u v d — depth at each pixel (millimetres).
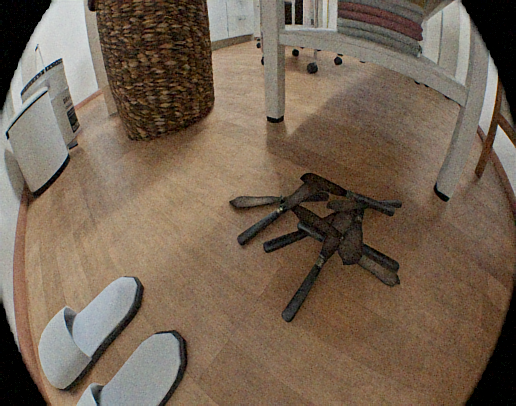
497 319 142
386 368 184
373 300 247
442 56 1143
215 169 459
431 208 345
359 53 353
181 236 341
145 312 252
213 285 282
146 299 266
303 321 242
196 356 217
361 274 276
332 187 359
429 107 805
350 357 204
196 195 406
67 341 158
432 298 227
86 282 276
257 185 415
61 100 642
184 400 180
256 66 1159
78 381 161
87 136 744
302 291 253
